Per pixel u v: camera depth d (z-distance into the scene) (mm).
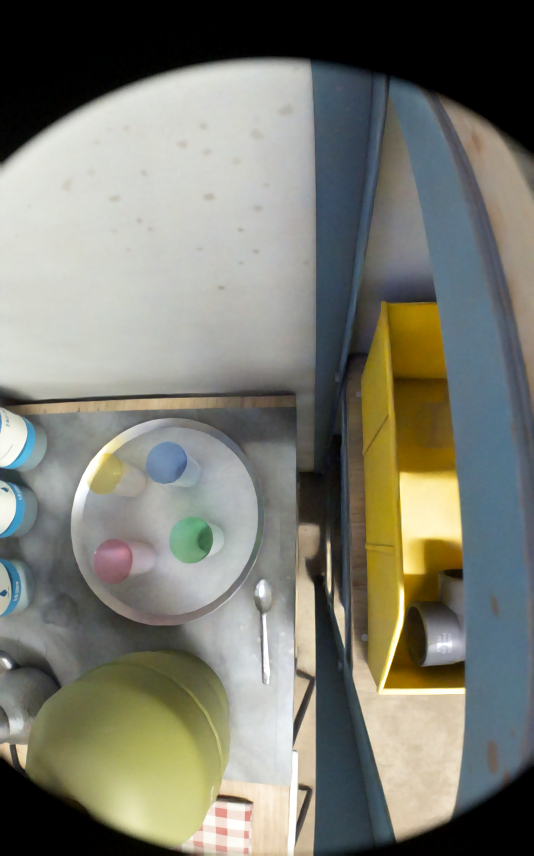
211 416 539
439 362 375
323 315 364
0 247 264
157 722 285
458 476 91
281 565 479
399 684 301
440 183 92
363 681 357
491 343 72
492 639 69
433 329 315
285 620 462
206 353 456
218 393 585
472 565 81
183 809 255
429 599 364
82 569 495
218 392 581
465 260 81
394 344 344
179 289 333
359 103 162
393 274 305
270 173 214
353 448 413
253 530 489
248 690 447
